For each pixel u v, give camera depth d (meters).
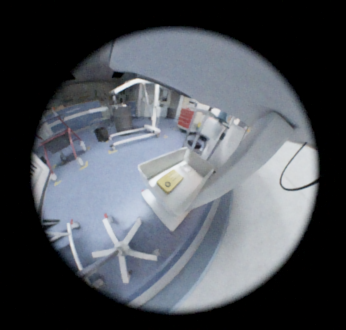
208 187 0.214
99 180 0.573
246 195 0.302
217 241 0.218
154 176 0.384
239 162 0.118
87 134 1.119
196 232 0.464
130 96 2.514
